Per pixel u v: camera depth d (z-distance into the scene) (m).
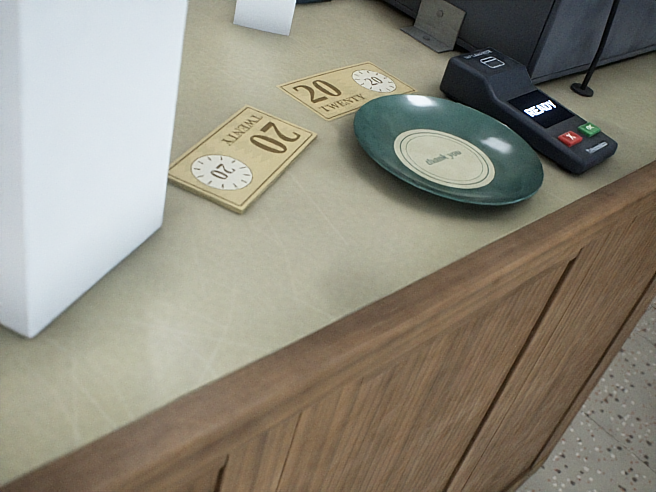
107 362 0.391
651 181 0.697
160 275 0.451
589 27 0.798
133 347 0.403
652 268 1.077
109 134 0.378
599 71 0.888
